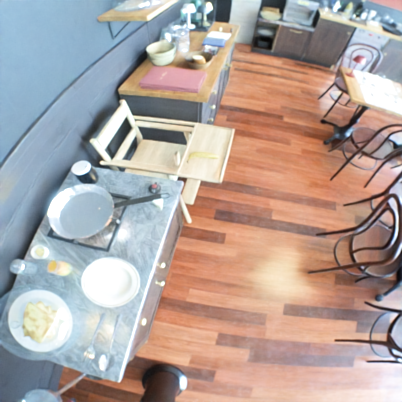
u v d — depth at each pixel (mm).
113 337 689
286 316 1474
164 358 1321
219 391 1223
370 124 2435
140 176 1005
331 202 1903
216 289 1556
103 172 1010
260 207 1855
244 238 1734
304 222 1808
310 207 1872
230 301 1520
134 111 1348
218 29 1626
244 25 2909
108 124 1058
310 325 1442
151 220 915
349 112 2507
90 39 821
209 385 1242
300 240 1738
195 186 1560
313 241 1737
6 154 657
